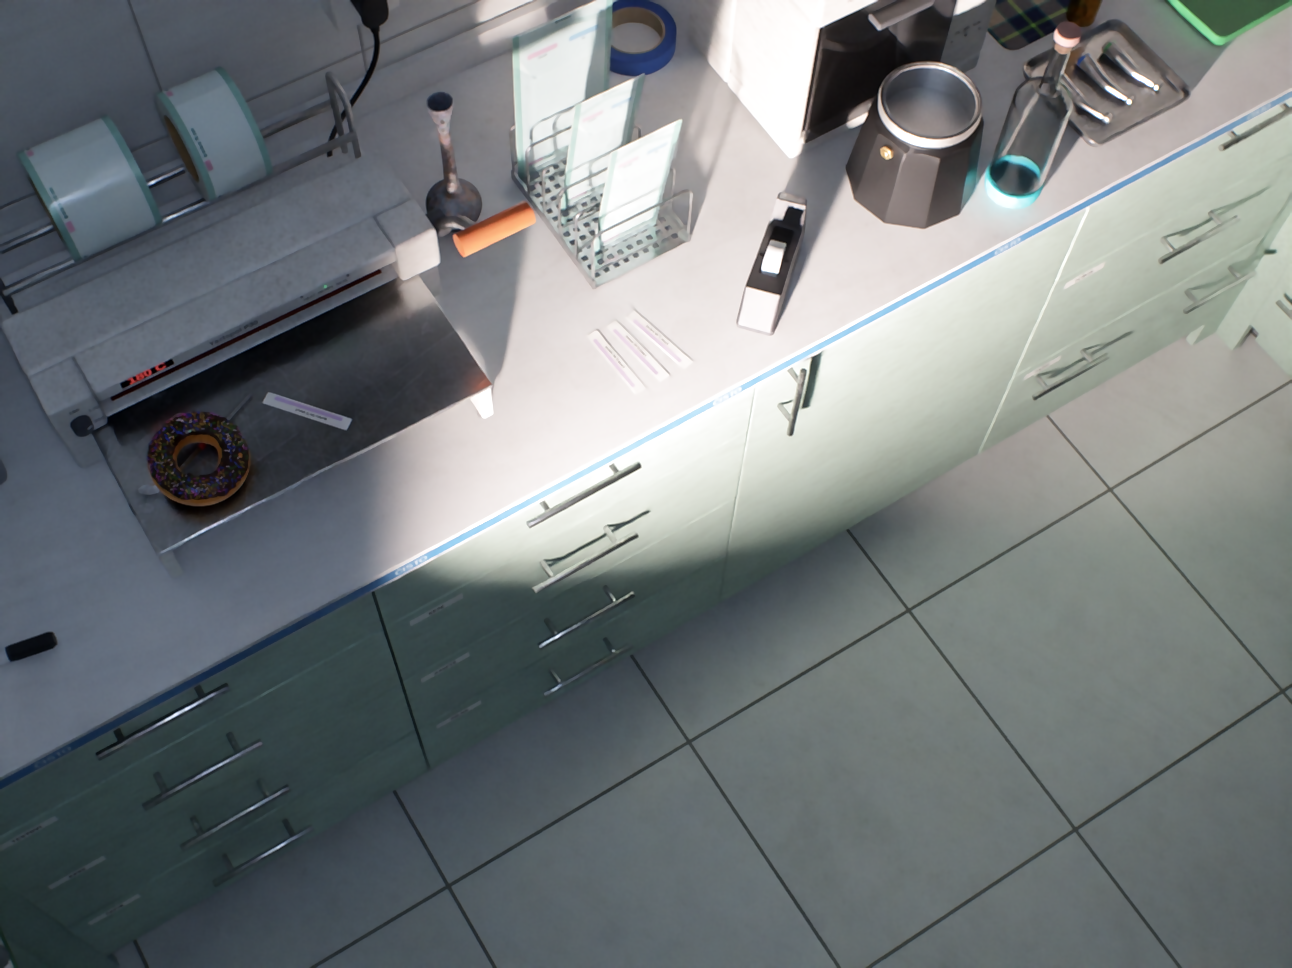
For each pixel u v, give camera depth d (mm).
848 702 2605
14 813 1765
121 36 1714
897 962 2412
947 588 2704
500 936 2418
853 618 2674
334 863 2464
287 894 2440
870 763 2557
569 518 1965
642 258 1903
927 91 1900
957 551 2737
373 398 1711
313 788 2221
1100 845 2503
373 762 2268
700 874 2468
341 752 2170
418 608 1928
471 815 2504
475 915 2431
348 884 2449
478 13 1996
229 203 1828
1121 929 2443
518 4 2023
